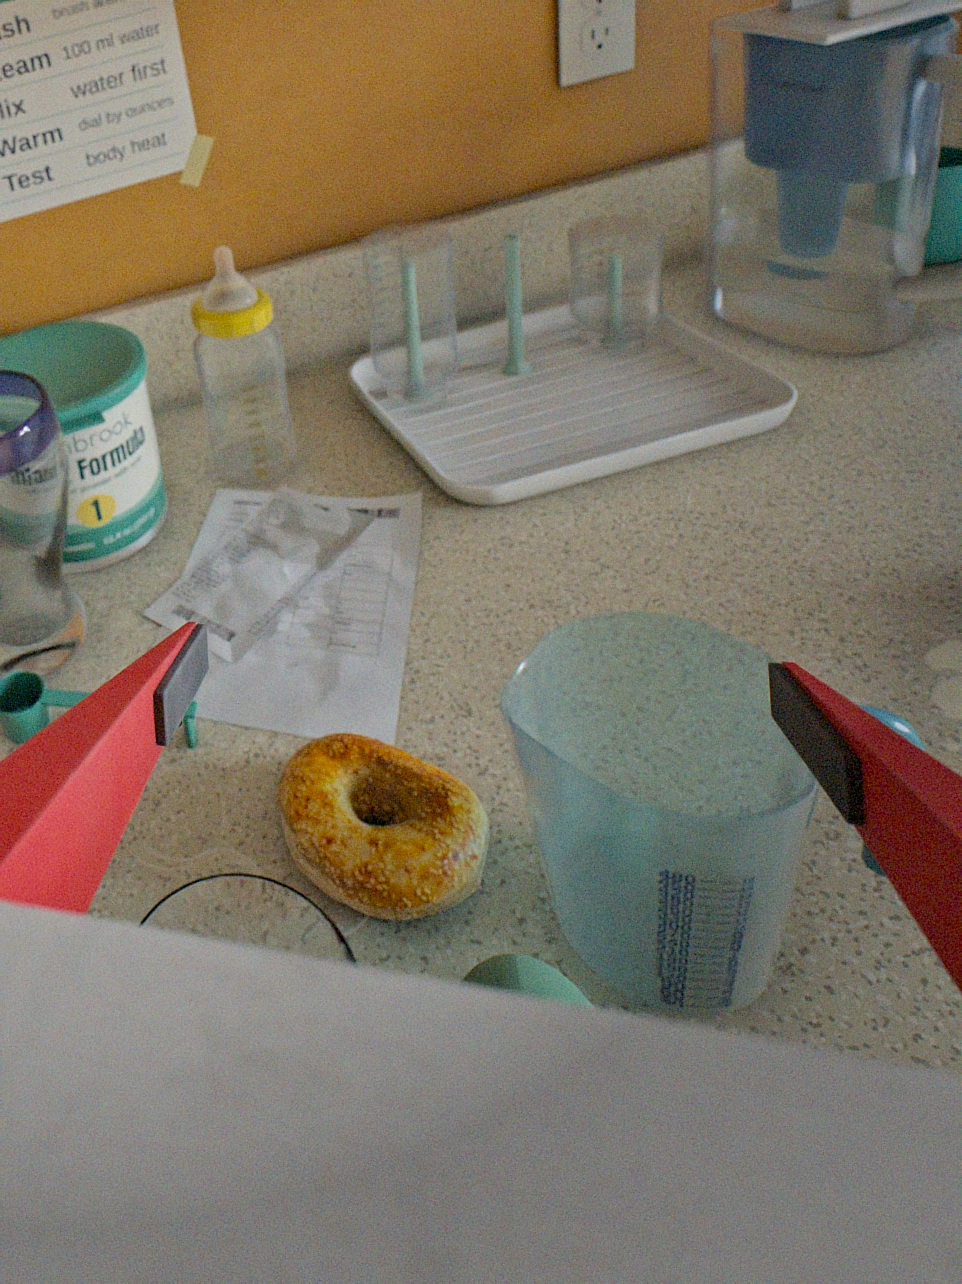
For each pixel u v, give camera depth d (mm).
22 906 79
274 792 526
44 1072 63
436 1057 62
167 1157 56
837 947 410
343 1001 67
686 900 366
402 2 824
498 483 675
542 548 644
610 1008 407
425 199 889
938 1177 52
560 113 884
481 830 456
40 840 118
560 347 837
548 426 743
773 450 681
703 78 898
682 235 927
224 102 825
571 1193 52
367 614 623
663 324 821
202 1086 61
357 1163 55
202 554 705
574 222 902
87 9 775
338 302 886
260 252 878
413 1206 52
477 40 847
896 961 401
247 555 693
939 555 575
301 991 68
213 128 831
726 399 731
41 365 729
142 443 709
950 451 647
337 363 899
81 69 788
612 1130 56
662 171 900
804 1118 56
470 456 733
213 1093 60
